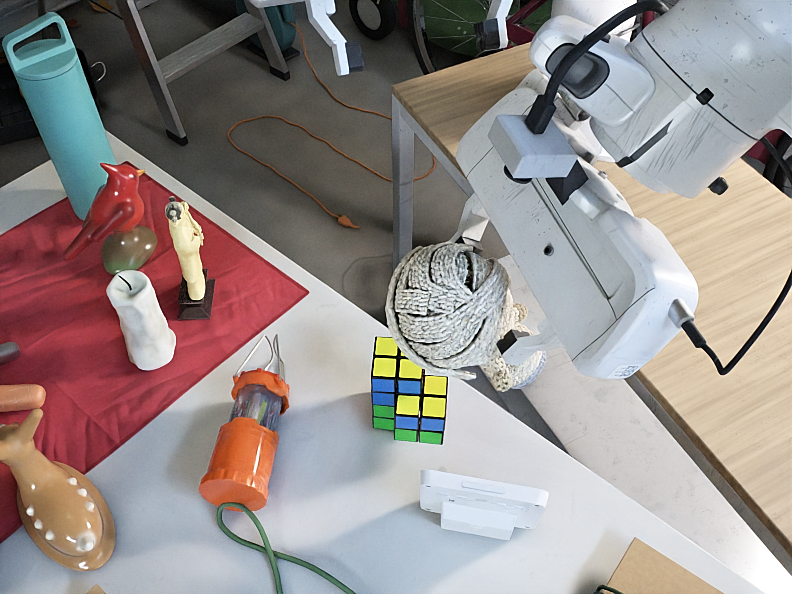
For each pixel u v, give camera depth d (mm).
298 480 787
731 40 384
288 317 920
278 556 732
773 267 1027
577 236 461
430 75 1305
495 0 490
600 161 1164
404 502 771
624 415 1396
